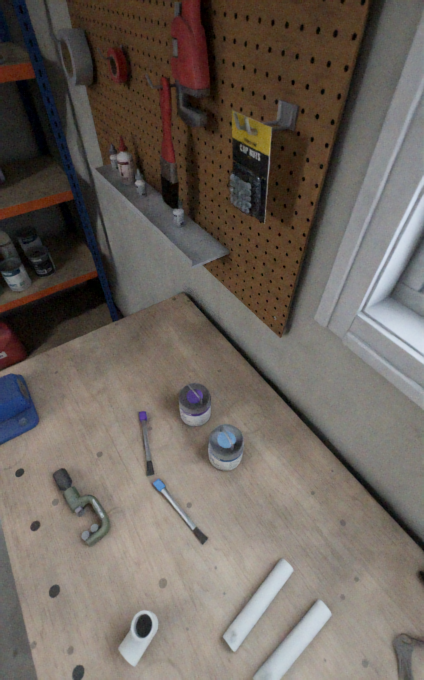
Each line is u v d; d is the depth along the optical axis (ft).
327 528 2.058
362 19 1.075
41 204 4.559
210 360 2.904
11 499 2.175
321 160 1.422
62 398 2.664
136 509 2.132
